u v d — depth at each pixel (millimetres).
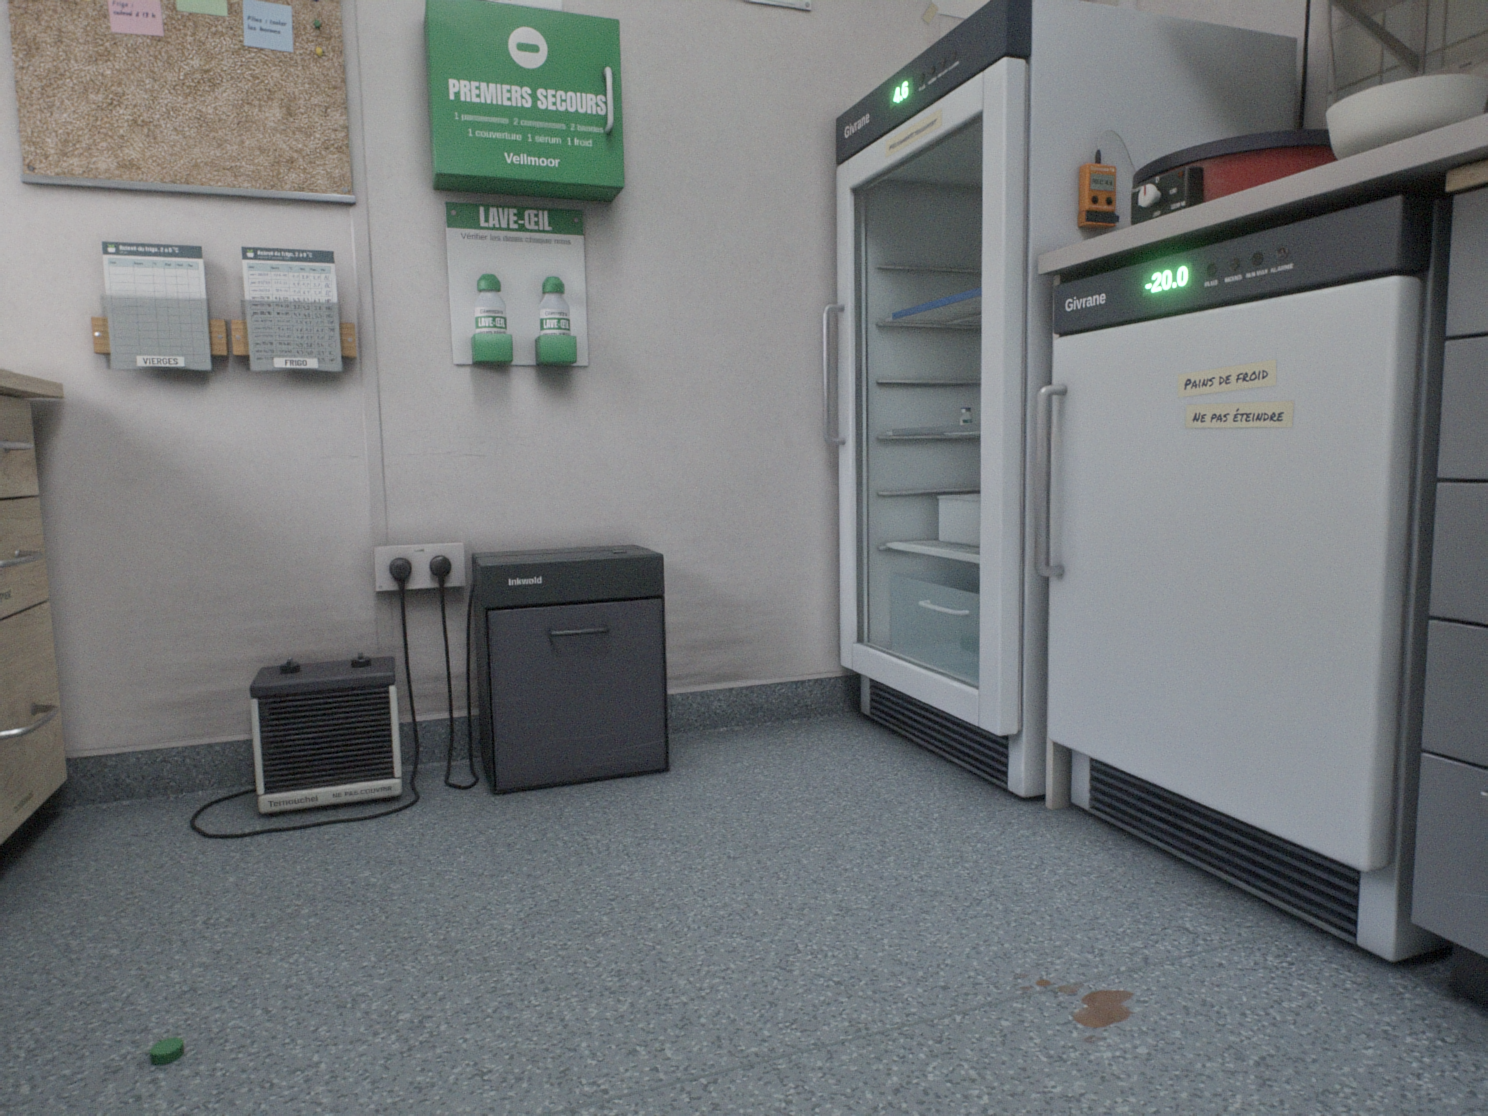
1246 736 1197
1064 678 1520
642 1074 937
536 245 1860
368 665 1717
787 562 2108
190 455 1698
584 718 1758
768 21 1978
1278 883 1274
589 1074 939
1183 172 1304
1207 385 1223
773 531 2090
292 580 1773
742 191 1994
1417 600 1044
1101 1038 980
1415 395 1019
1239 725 1206
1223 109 1629
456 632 1882
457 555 1831
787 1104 890
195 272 1649
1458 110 1005
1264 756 1174
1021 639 1596
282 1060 971
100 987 1113
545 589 1710
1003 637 1579
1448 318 970
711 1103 893
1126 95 1560
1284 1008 1025
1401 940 1088
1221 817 1304
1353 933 1140
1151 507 1326
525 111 1729
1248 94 1644
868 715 2151
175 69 1627
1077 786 1581
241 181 1675
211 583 1728
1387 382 1005
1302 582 1111
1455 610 979
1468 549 964
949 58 1619
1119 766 1414
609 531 1967
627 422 1958
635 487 1977
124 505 1671
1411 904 1088
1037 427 1473
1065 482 1492
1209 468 1228
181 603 1715
